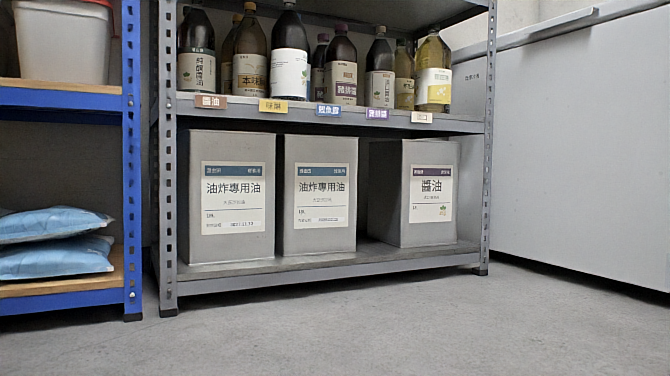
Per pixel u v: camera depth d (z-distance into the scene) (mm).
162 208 995
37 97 880
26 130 1258
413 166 1390
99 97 929
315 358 814
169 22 979
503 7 2047
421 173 1404
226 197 1131
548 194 1430
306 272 1166
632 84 1188
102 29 991
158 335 907
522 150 1522
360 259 1238
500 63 1608
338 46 1391
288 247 1231
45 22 934
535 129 1473
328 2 1483
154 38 1384
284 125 1588
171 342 874
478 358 824
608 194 1251
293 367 777
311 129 1636
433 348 867
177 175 1257
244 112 1069
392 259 1287
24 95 870
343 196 1290
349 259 1223
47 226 933
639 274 1176
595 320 1037
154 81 1402
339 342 889
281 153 1240
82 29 966
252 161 1159
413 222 1402
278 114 1107
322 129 1656
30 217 924
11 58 1233
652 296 1237
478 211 1716
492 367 788
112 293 962
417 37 1784
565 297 1218
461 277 1420
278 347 860
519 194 1536
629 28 1193
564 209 1378
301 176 1235
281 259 1197
